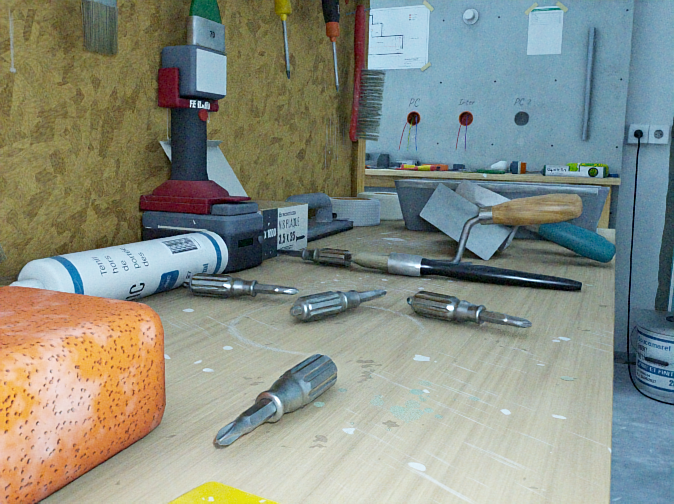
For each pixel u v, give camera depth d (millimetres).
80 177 695
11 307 260
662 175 2630
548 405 321
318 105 1224
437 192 845
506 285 635
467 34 2837
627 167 2685
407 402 322
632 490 1694
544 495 233
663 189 2635
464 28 2839
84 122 693
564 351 415
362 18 1281
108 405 238
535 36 2712
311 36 1172
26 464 202
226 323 465
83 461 228
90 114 700
